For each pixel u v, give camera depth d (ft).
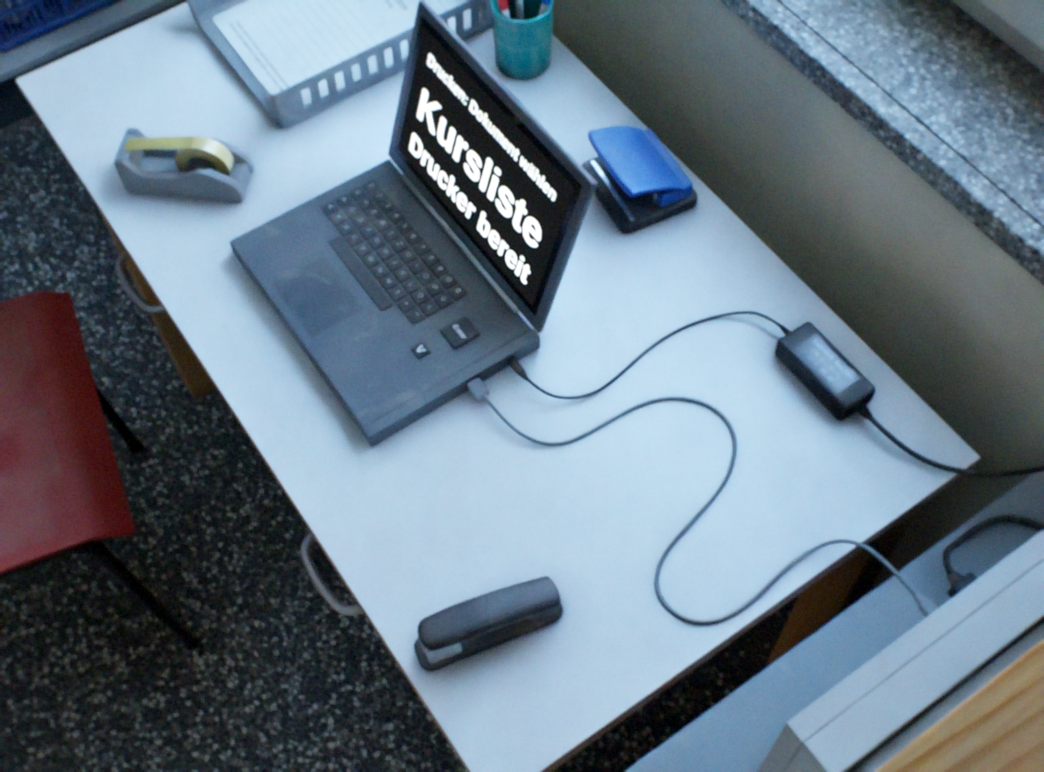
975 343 4.472
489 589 4.009
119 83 5.231
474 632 3.745
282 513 6.843
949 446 4.252
